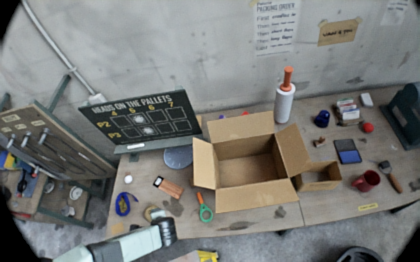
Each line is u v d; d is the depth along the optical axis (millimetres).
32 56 896
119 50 934
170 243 536
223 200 754
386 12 829
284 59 1042
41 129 900
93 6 755
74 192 1791
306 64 1076
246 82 1158
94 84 1089
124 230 960
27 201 1213
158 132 1015
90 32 844
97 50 921
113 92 1150
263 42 952
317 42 966
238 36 922
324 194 922
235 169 1068
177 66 1036
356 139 1059
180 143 1037
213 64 1041
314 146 1079
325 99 1256
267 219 900
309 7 822
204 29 884
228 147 997
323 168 957
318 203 903
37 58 910
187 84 1141
